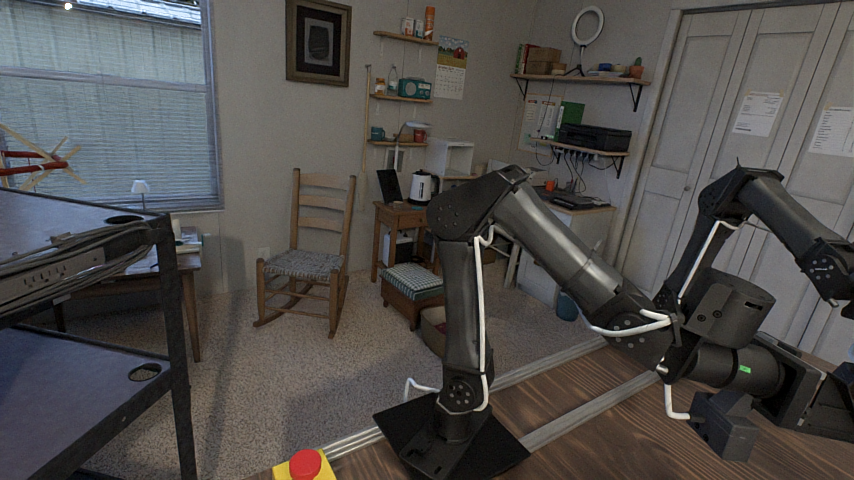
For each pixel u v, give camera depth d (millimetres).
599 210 2842
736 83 2356
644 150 2807
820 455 740
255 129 2446
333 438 1653
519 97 3597
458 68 3133
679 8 2520
